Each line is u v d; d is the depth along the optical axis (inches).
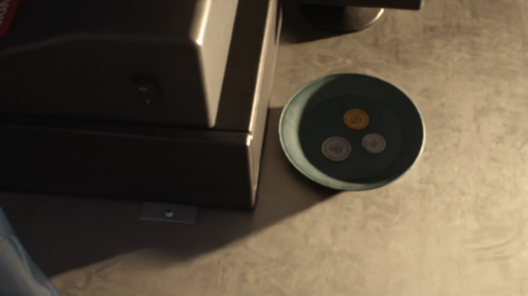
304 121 30.19
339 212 28.17
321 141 29.67
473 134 29.84
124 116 25.06
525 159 29.17
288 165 29.31
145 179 27.23
